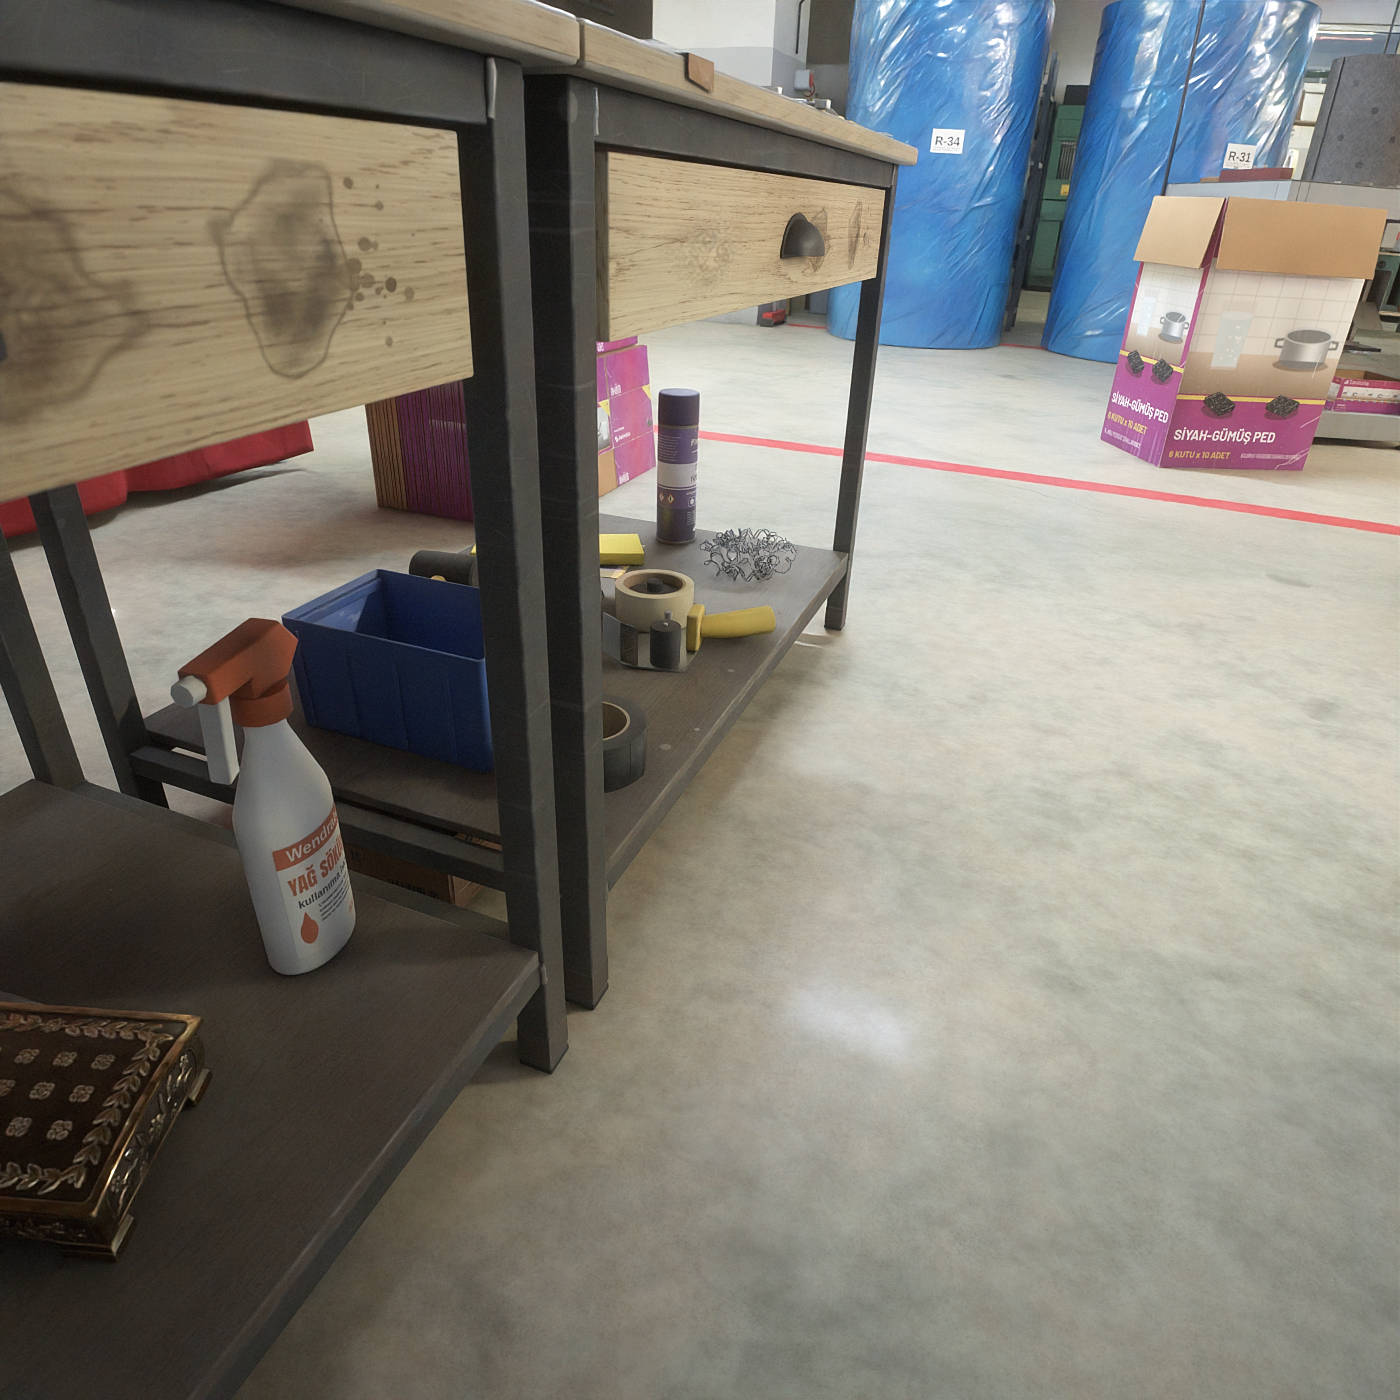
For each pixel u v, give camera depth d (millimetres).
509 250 465
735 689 1064
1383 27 7700
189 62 286
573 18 438
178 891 725
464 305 447
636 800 862
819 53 9362
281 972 646
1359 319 3003
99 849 766
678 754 935
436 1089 581
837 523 1483
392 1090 573
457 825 822
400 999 639
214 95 314
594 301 557
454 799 852
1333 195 2733
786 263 897
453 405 1884
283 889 611
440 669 848
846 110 4701
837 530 1488
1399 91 2844
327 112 461
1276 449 2713
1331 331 2555
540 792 629
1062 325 4813
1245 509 2340
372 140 368
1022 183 4621
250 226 323
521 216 468
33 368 263
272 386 349
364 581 1000
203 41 288
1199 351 2543
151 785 952
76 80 271
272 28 311
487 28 381
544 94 488
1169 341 2623
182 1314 449
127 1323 444
